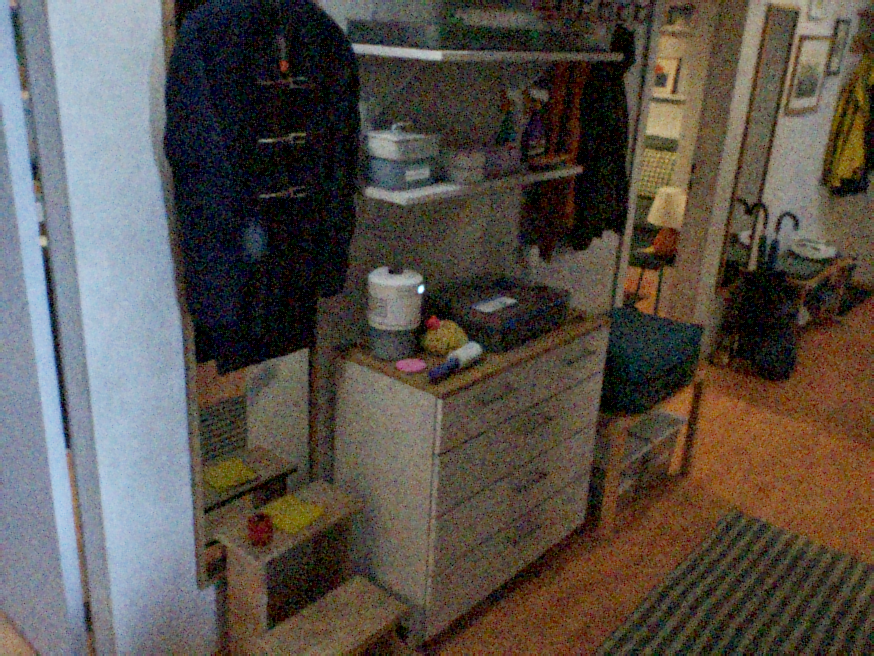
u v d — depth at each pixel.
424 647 2.405
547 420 2.445
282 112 1.803
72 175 1.614
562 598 2.641
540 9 2.438
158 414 1.934
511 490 2.461
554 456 2.615
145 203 1.764
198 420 2.000
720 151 3.983
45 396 1.867
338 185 1.991
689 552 2.912
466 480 2.253
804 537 3.035
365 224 2.281
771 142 4.430
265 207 1.864
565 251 3.145
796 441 3.758
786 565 2.864
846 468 3.546
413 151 2.069
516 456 2.428
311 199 1.945
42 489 1.990
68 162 1.602
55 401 1.888
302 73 1.835
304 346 2.145
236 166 1.817
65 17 1.528
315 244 1.991
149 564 2.035
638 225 6.288
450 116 2.433
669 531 3.027
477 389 2.173
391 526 2.311
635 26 3.087
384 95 2.208
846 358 4.774
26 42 1.585
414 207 2.420
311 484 2.301
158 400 1.924
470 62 2.436
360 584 2.281
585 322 2.602
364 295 2.359
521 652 2.406
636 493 3.263
